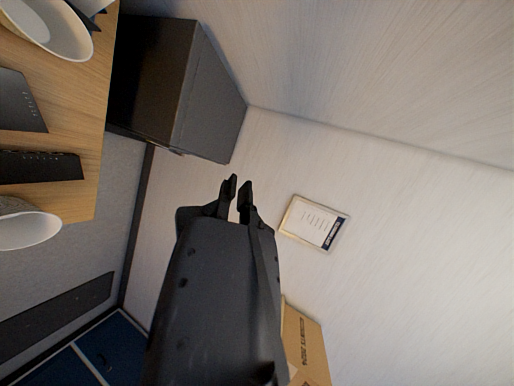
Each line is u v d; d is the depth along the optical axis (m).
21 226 0.259
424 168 0.564
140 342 1.181
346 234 0.678
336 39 0.301
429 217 0.574
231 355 0.070
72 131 0.293
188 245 0.088
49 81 0.247
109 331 1.176
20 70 0.221
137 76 0.405
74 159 0.297
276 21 0.311
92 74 0.286
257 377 0.073
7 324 0.765
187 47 0.343
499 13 0.195
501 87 0.274
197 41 0.346
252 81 0.552
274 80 0.498
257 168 0.788
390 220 0.617
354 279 0.686
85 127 0.307
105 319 1.236
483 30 0.214
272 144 0.748
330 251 0.696
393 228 0.616
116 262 1.205
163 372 0.058
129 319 1.294
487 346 0.557
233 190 0.146
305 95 0.514
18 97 0.218
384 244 0.633
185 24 0.339
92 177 0.351
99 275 1.118
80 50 0.220
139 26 0.384
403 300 0.631
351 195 0.655
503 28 0.206
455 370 0.597
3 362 0.812
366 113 0.485
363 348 0.705
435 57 0.268
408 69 0.305
